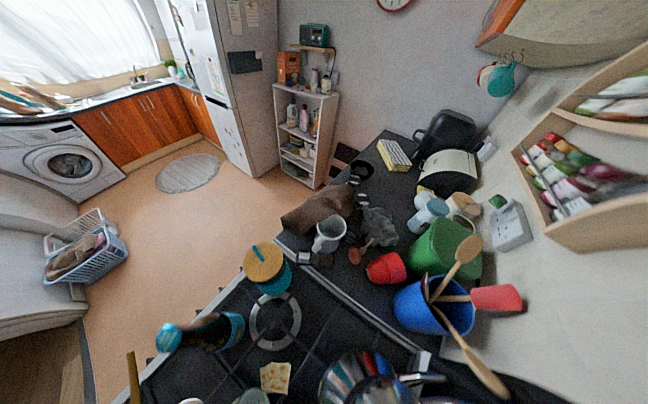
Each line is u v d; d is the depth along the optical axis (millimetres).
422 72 849
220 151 2238
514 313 244
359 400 167
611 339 145
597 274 170
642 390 131
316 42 994
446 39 690
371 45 909
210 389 272
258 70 1131
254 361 319
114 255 1033
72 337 758
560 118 296
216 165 2019
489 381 149
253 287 424
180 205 1559
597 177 190
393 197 699
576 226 179
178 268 1167
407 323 352
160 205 1528
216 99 1253
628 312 146
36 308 675
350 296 422
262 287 312
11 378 672
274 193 1805
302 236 529
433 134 834
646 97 182
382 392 167
